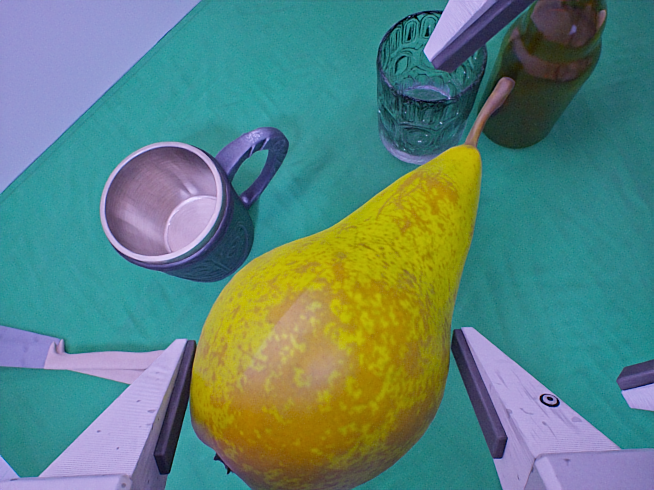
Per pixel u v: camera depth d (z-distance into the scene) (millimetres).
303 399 84
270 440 86
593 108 423
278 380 85
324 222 424
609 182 403
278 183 440
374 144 439
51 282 440
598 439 80
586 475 71
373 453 90
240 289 99
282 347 86
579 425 83
